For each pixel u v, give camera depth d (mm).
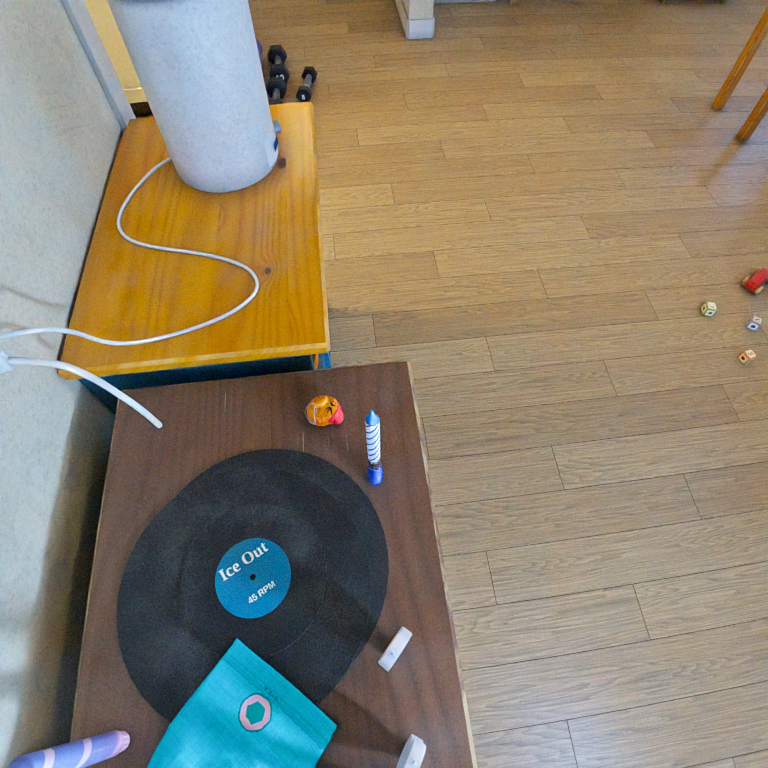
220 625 531
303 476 621
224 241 776
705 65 2312
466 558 1161
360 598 547
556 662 1048
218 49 643
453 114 2064
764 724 978
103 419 785
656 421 1338
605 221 1734
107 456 785
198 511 596
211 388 687
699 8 2646
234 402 676
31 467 593
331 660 516
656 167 1894
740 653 1048
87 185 796
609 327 1499
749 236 1704
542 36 2430
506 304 1543
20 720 515
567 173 1868
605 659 1049
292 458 633
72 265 732
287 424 659
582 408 1359
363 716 493
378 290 1572
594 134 1999
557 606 1106
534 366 1428
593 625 1084
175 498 604
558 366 1428
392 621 539
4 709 494
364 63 2283
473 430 1328
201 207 817
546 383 1400
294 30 2462
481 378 1409
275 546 574
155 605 542
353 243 1677
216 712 488
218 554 569
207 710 489
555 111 2082
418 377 1411
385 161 1901
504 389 1390
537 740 975
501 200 1787
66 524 652
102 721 488
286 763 465
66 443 674
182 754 464
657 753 958
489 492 1242
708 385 1395
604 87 2187
